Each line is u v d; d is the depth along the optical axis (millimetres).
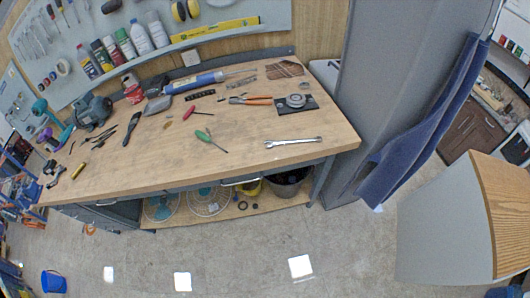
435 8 154
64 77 477
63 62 395
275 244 1020
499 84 690
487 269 210
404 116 386
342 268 879
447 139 1194
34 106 341
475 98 793
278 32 776
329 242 1002
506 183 342
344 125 508
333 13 725
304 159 470
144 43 554
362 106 502
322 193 1139
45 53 292
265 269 914
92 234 948
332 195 948
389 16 272
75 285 558
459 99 264
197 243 1022
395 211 1077
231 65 846
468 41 187
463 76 220
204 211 997
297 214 1148
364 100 483
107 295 627
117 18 441
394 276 775
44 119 520
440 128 345
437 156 1347
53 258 621
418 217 790
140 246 964
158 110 606
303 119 533
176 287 801
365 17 347
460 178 527
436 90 323
